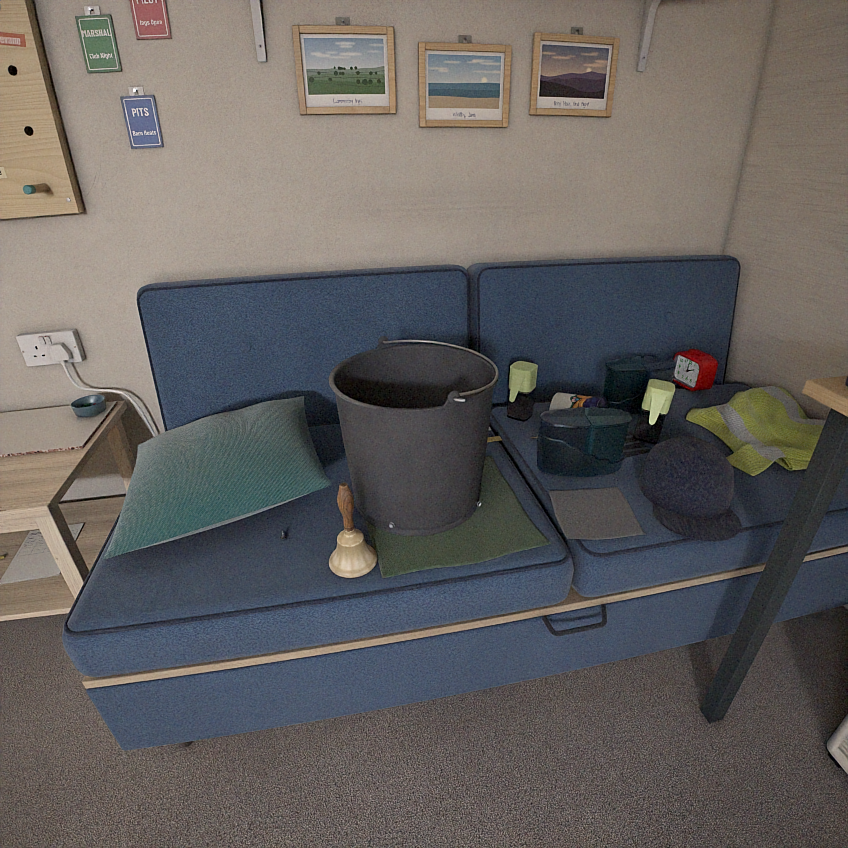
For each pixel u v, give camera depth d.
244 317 1.230
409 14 1.107
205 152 1.159
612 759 0.946
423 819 0.862
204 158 1.165
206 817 0.861
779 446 1.082
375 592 0.791
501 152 1.290
